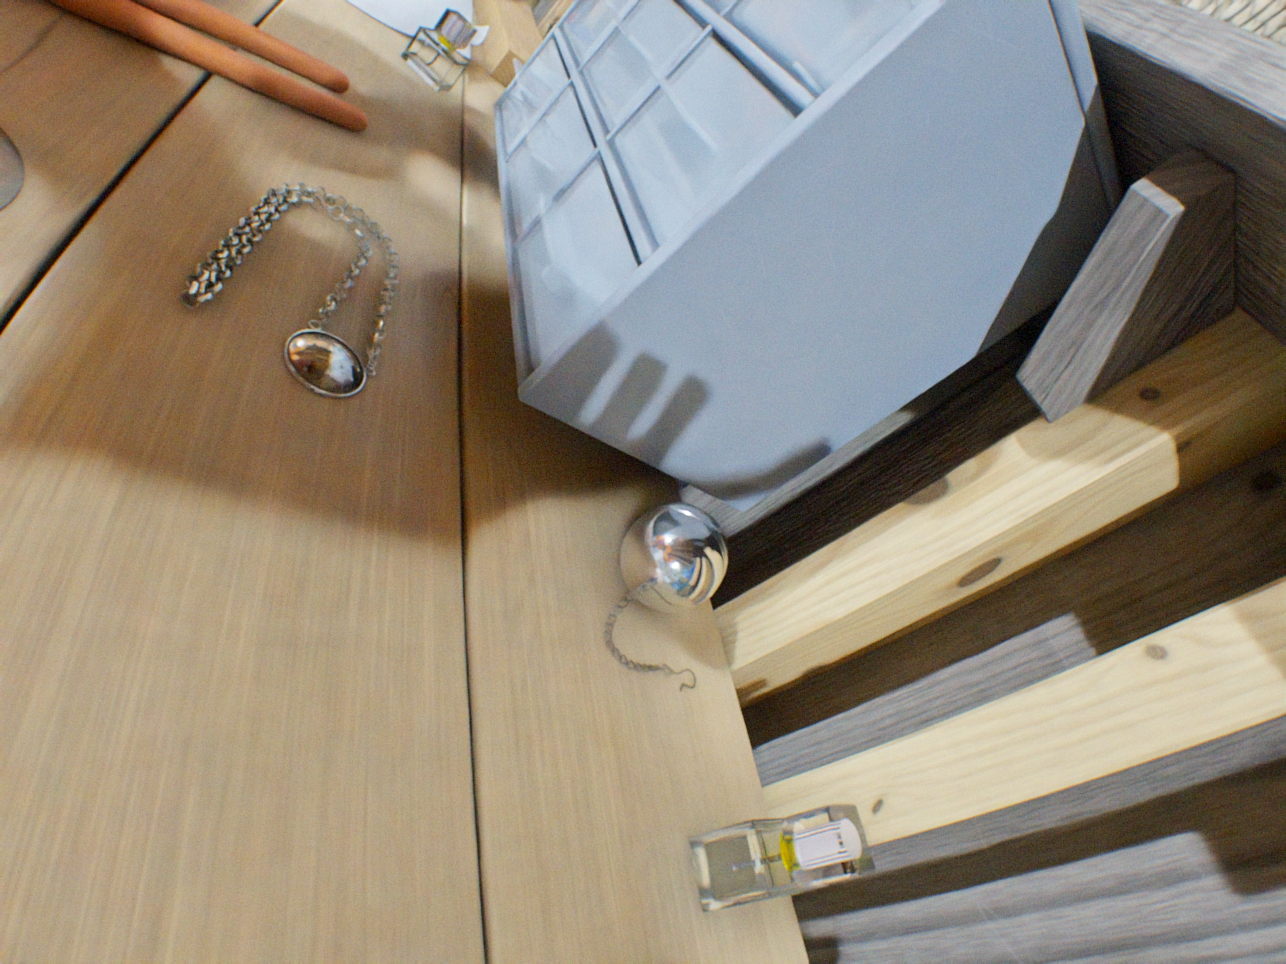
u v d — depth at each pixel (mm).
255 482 183
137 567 144
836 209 198
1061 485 229
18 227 165
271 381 208
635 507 337
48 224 173
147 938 106
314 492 197
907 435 372
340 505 202
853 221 203
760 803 270
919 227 208
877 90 166
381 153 357
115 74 229
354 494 208
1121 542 267
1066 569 282
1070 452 230
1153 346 206
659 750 244
